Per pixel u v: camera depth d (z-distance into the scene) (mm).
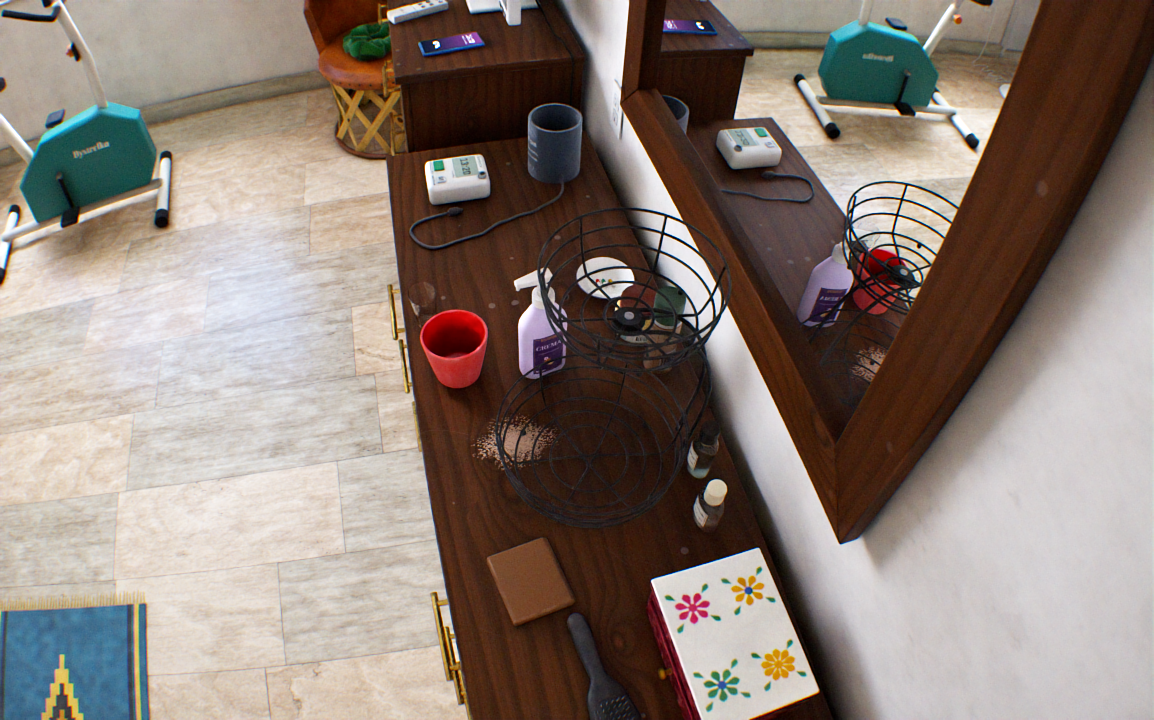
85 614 1676
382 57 2758
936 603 694
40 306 2423
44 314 2397
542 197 1570
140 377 2235
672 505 1113
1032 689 533
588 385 1255
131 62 2960
